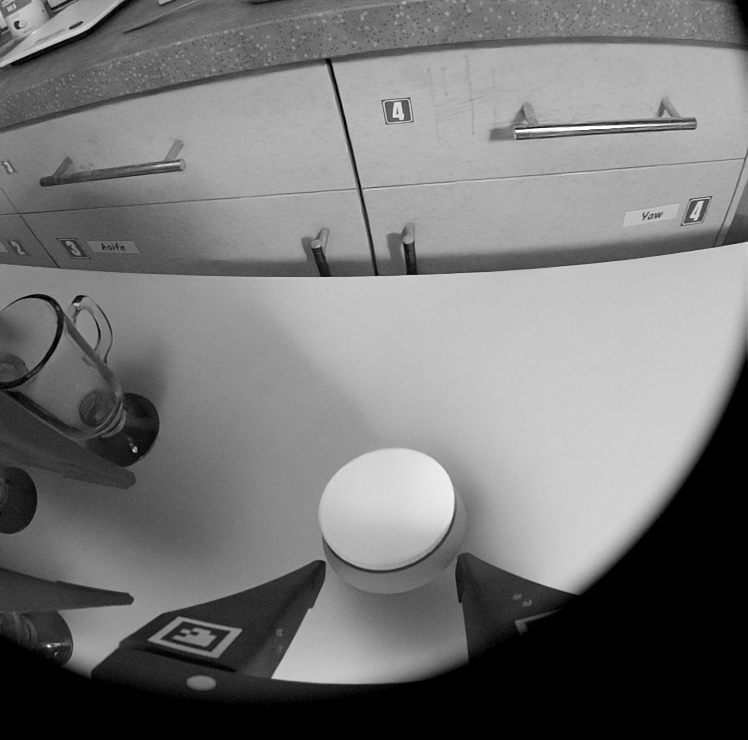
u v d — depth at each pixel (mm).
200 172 509
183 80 387
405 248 452
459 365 305
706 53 252
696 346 214
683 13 216
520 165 403
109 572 240
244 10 376
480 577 98
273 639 79
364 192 474
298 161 468
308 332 372
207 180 514
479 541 199
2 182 615
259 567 229
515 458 234
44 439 136
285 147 460
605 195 393
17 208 648
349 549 99
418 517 101
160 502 284
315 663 160
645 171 358
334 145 445
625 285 289
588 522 172
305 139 448
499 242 473
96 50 434
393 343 339
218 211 543
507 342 303
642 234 407
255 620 84
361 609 187
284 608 95
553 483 207
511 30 287
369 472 117
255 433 314
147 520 274
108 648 182
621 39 289
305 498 264
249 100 433
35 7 676
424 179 444
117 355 408
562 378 261
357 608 189
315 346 360
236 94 432
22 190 614
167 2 486
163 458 315
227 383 356
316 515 252
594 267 315
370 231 509
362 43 328
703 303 234
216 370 368
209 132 469
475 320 328
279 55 352
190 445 319
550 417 244
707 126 295
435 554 110
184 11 436
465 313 336
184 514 273
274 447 301
